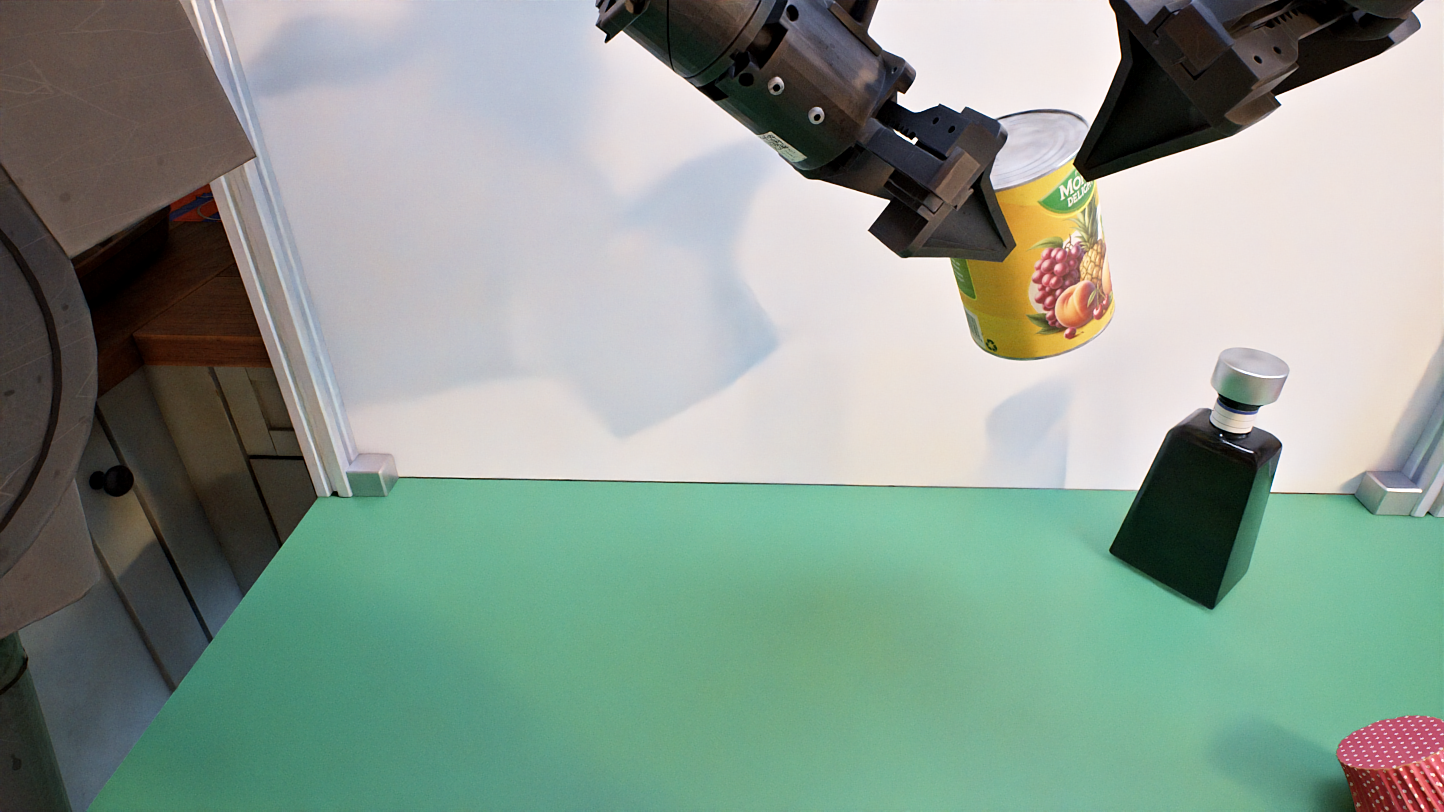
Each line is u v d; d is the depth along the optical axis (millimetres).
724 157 554
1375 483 666
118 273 969
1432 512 667
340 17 513
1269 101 259
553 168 561
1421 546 636
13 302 80
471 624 565
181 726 495
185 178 93
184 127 92
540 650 545
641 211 576
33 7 76
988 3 500
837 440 676
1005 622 568
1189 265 587
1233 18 234
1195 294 599
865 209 571
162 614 978
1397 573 611
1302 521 661
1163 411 653
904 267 593
